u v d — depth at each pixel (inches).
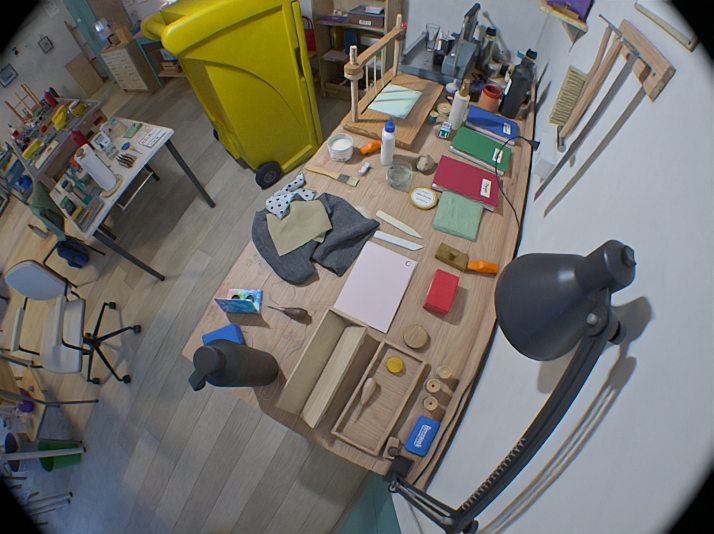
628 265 6.86
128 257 52.03
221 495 45.51
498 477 8.38
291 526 43.18
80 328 41.76
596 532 4.25
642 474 4.16
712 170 4.59
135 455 47.48
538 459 9.93
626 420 6.17
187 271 67.08
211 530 41.29
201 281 65.89
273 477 48.00
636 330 7.73
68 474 41.30
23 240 76.44
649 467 4.06
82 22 72.09
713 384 3.20
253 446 50.73
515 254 28.83
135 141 48.31
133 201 78.05
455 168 33.81
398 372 25.26
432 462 20.15
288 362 26.06
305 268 28.73
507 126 37.52
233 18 34.22
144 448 48.56
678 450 3.39
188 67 53.03
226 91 46.72
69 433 47.01
